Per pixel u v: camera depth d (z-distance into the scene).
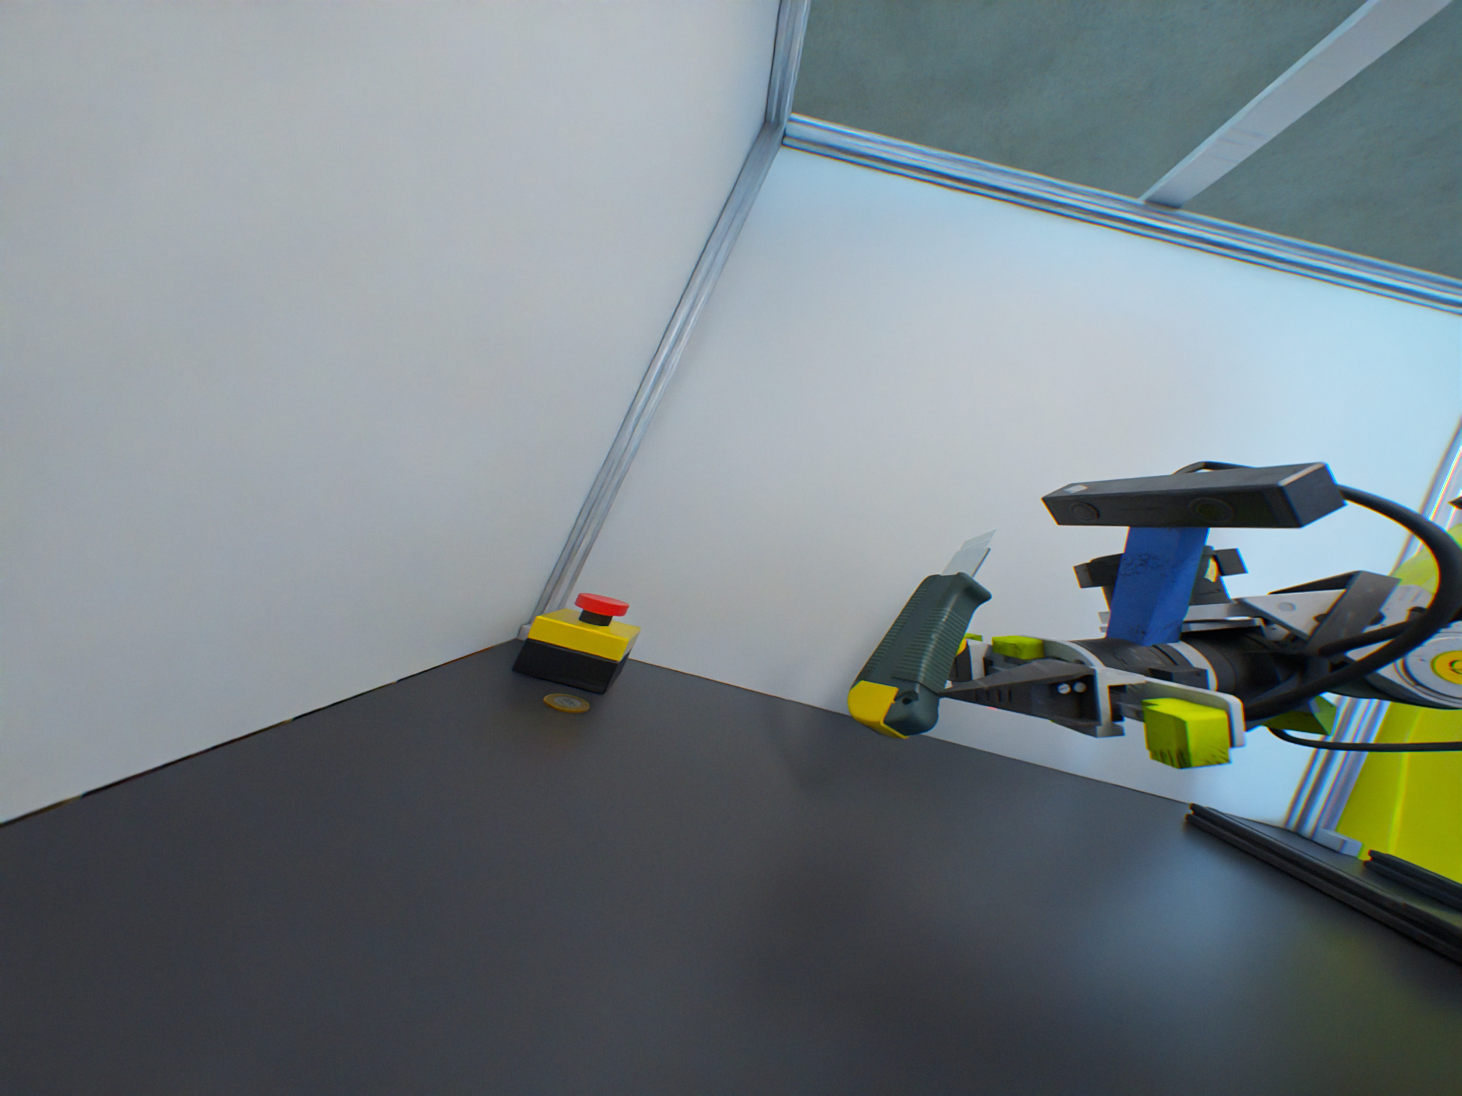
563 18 0.172
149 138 0.090
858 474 0.471
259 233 0.113
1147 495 0.254
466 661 0.331
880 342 0.473
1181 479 0.248
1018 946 0.172
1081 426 0.471
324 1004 0.095
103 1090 0.075
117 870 0.112
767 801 0.235
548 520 0.380
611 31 0.199
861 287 0.474
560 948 0.122
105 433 0.103
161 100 0.090
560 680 0.334
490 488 0.270
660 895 0.151
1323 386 0.471
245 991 0.094
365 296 0.146
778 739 0.336
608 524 0.470
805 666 0.467
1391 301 0.472
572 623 0.340
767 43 0.374
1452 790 0.903
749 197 0.456
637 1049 0.102
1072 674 0.214
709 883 0.163
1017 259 0.474
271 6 0.098
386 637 0.237
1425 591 0.227
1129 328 0.473
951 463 0.470
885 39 1.440
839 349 0.473
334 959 0.105
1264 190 1.587
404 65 0.128
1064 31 1.317
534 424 0.286
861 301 0.474
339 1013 0.095
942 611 0.267
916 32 1.404
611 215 0.264
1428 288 0.454
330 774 0.169
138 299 0.099
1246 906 0.258
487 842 0.155
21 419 0.091
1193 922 0.224
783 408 0.472
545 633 0.334
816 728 0.390
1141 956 0.185
